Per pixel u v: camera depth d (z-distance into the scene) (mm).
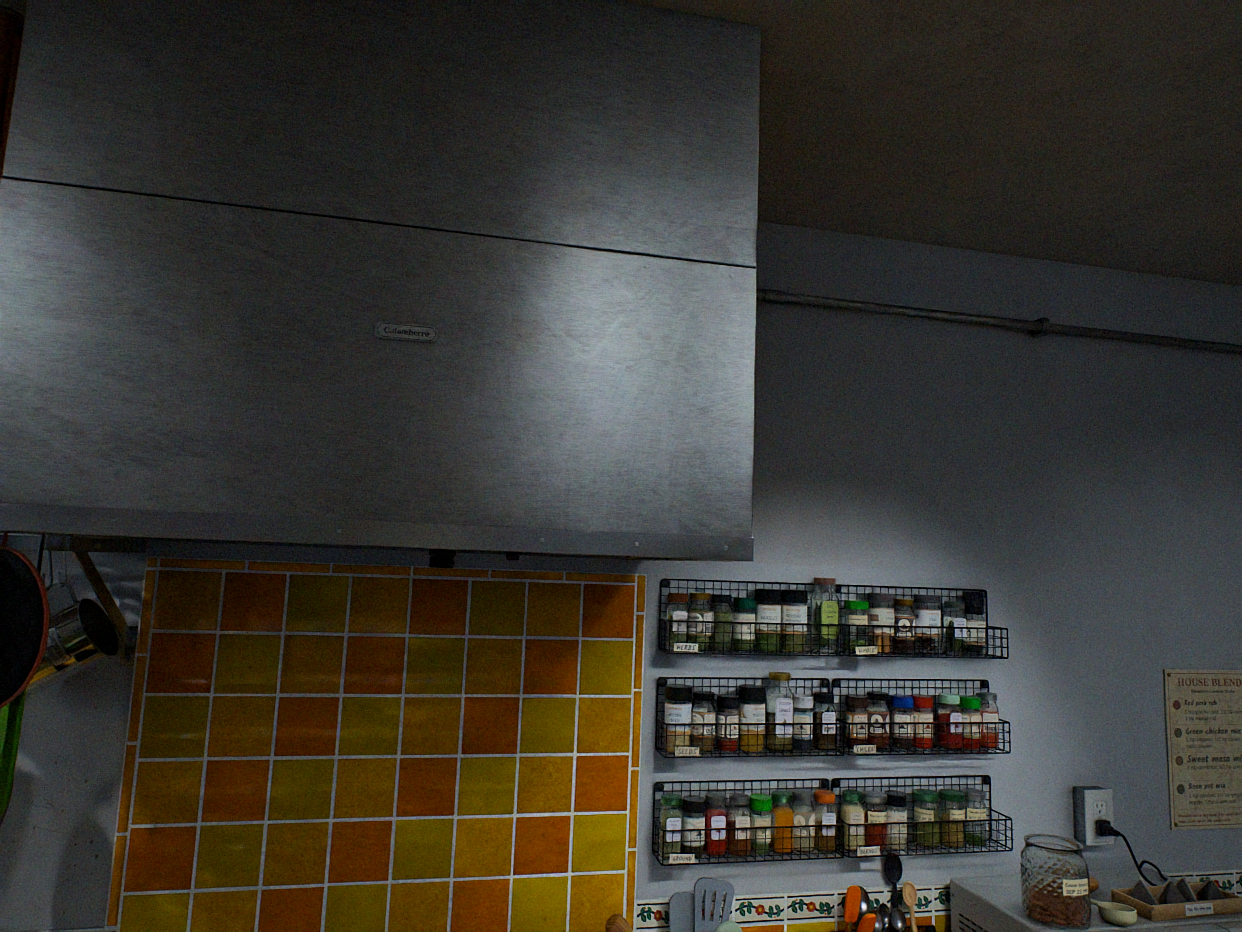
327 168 997
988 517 1842
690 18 1130
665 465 1045
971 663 1790
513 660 1567
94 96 948
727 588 1689
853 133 1429
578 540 1008
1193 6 1084
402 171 1017
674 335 1069
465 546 977
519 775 1545
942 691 1762
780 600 1652
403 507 968
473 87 1050
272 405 950
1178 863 1843
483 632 1561
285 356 959
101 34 958
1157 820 1845
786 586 1717
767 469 1739
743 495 1063
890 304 1852
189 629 1452
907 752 1652
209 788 1429
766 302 1785
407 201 1014
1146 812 1841
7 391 892
